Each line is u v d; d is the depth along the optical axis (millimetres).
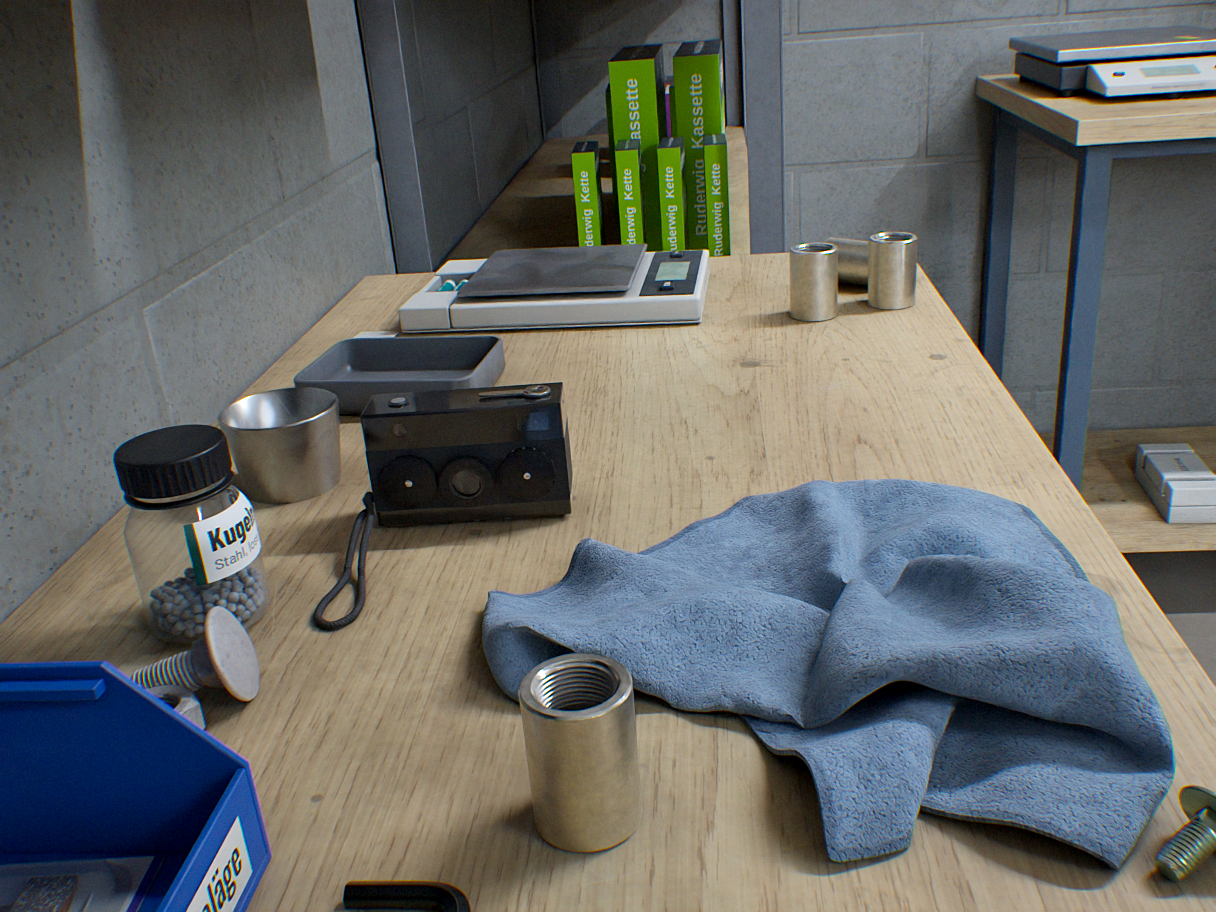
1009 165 2207
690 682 419
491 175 1722
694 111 1251
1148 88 1716
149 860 357
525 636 434
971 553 481
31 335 550
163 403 681
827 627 414
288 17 907
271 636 485
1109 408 2454
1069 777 348
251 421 636
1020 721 382
